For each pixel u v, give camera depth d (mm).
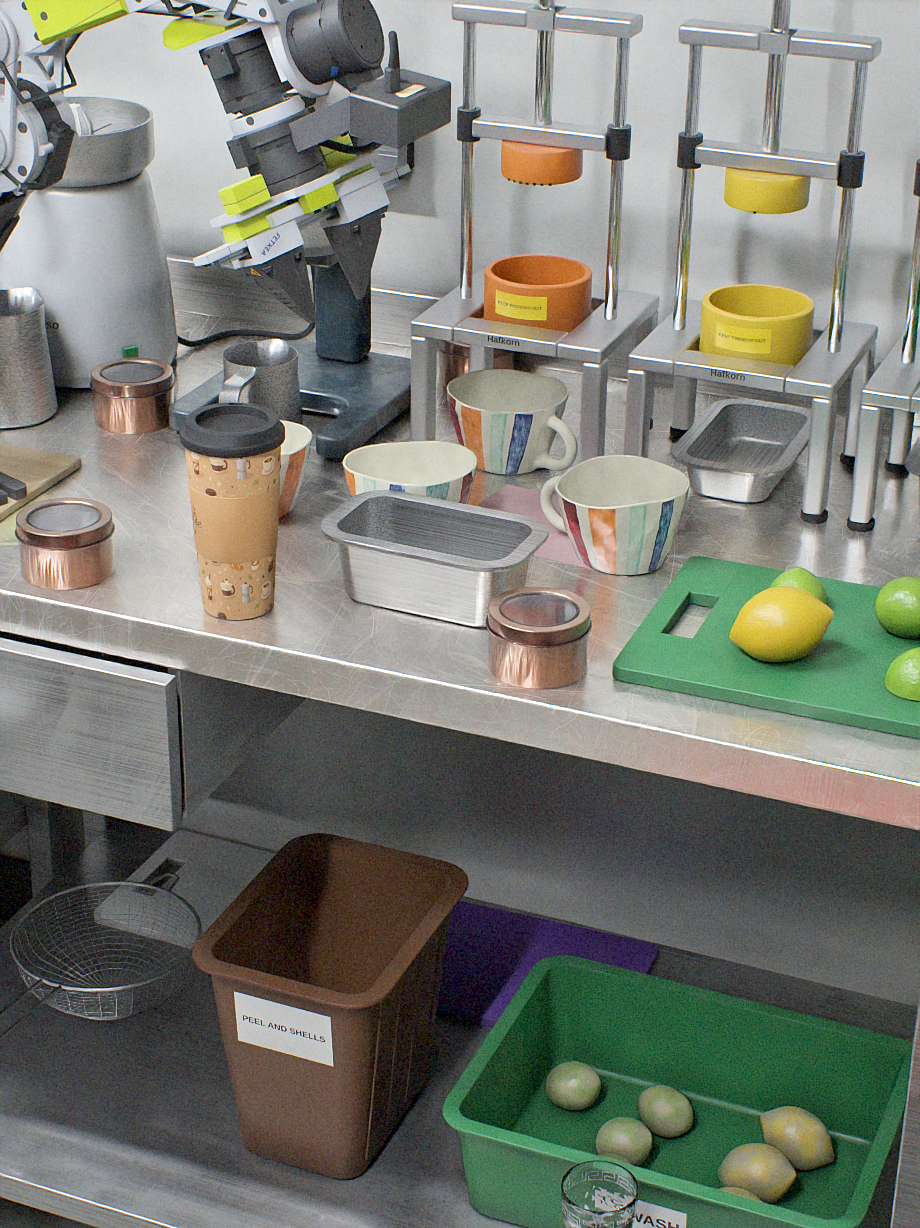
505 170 2030
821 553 1939
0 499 1977
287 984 2078
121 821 2778
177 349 2372
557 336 2033
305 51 1661
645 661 1730
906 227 2154
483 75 2255
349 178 1751
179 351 2366
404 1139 2253
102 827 2770
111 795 1870
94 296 2209
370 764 2668
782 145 2167
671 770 1672
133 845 2730
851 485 2073
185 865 2670
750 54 2143
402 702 1741
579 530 1877
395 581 1808
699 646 1754
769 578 1865
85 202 2180
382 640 1781
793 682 1703
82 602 1834
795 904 2519
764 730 1661
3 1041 2385
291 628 1798
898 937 2485
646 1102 2242
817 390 1939
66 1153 2227
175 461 2101
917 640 1769
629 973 2305
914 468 1943
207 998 2457
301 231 2083
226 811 2785
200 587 1862
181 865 2684
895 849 2441
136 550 1924
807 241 2197
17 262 2215
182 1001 2451
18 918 2588
